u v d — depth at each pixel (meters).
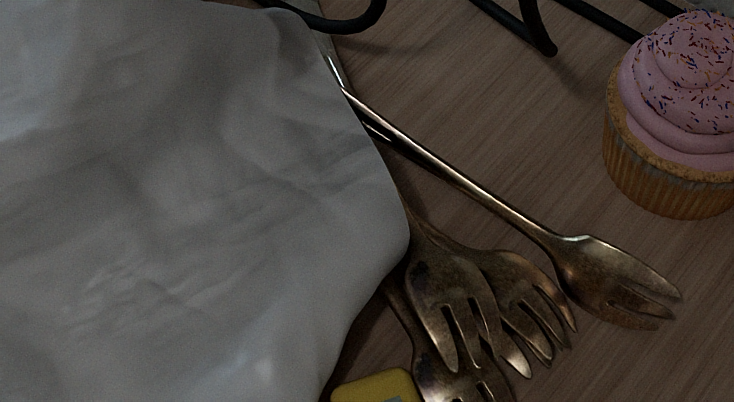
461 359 0.339
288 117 0.371
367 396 0.327
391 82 0.410
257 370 0.320
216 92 0.352
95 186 0.340
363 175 0.351
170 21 0.325
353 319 0.338
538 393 0.345
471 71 0.414
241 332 0.328
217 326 0.337
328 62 0.407
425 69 0.414
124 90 0.325
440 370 0.337
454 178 0.369
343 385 0.330
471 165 0.391
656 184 0.365
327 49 0.411
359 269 0.335
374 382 0.330
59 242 0.342
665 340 0.356
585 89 0.411
